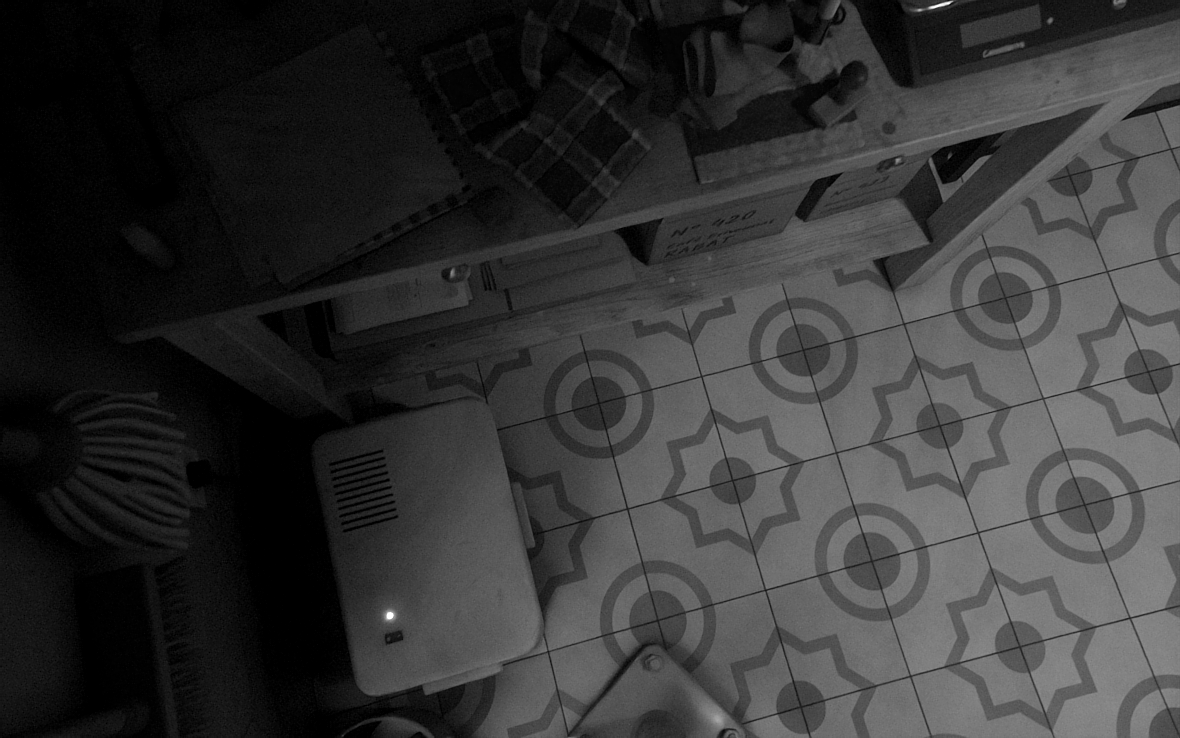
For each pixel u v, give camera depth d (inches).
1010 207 59.29
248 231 39.50
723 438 71.20
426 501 56.42
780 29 38.93
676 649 67.91
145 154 38.19
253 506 63.09
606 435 70.96
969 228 61.52
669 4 42.24
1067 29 41.65
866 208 66.11
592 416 71.21
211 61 41.09
